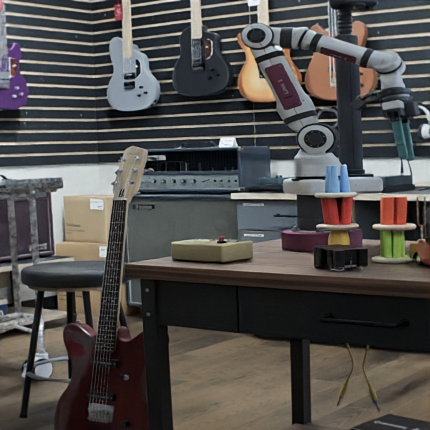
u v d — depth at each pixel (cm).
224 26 482.1
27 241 452.2
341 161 211.9
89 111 534.8
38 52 502.7
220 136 492.4
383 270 165.9
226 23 481.2
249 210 414.4
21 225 449.0
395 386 327.5
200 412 302.5
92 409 228.9
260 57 203.9
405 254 189.6
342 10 208.4
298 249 201.0
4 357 393.3
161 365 188.5
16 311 370.5
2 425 290.7
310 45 201.3
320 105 454.8
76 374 236.2
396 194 370.8
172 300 184.7
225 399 318.1
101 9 529.1
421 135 415.9
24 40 494.5
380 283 155.4
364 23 436.4
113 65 511.6
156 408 189.3
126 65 506.3
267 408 305.0
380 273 162.0
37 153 504.8
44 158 508.9
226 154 470.8
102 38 530.7
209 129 494.3
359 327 161.2
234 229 443.1
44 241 460.9
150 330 188.0
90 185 539.9
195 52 479.1
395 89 195.6
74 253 499.4
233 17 478.3
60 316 459.8
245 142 482.1
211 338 425.6
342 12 208.6
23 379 353.0
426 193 368.4
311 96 457.2
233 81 482.5
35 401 320.1
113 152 536.1
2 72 466.3
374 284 156.0
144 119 518.8
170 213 464.1
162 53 507.0
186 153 485.1
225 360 379.2
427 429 196.8
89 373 233.7
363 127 442.8
